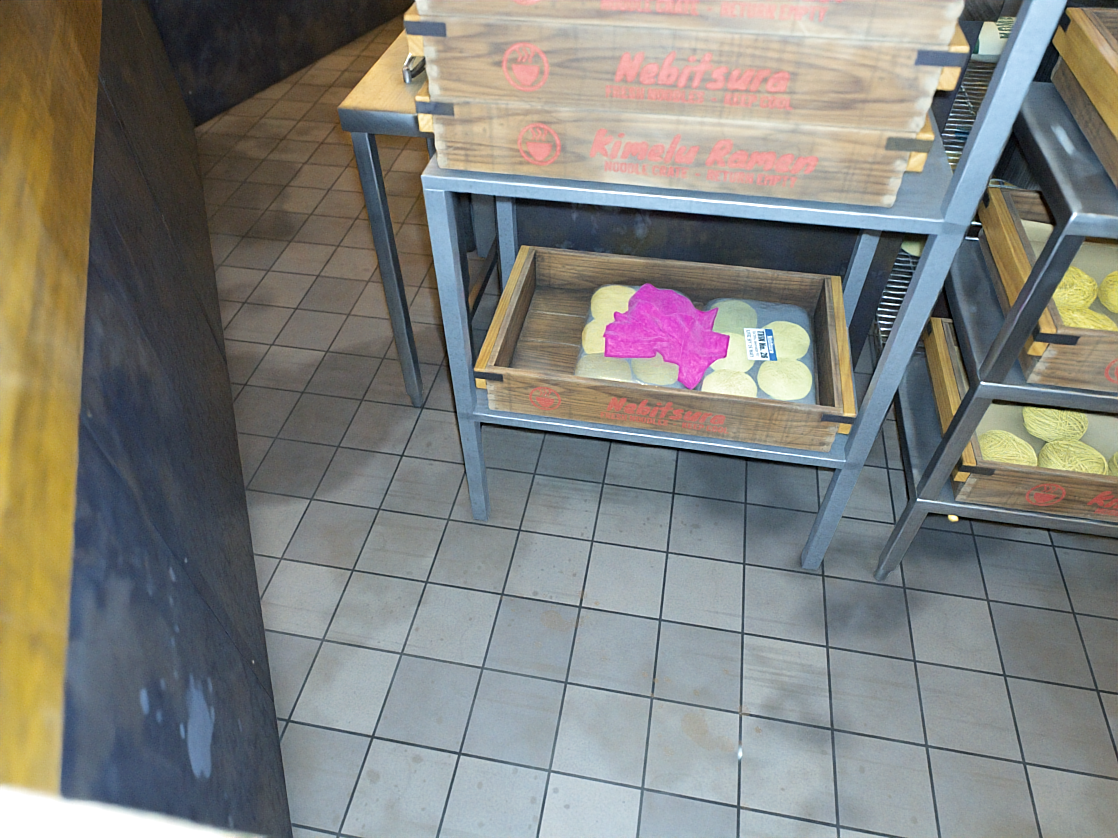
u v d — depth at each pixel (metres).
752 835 1.161
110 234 1.127
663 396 1.231
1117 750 1.241
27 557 0.521
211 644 1.027
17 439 0.558
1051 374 1.044
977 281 1.234
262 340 1.967
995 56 1.719
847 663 1.348
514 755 1.246
